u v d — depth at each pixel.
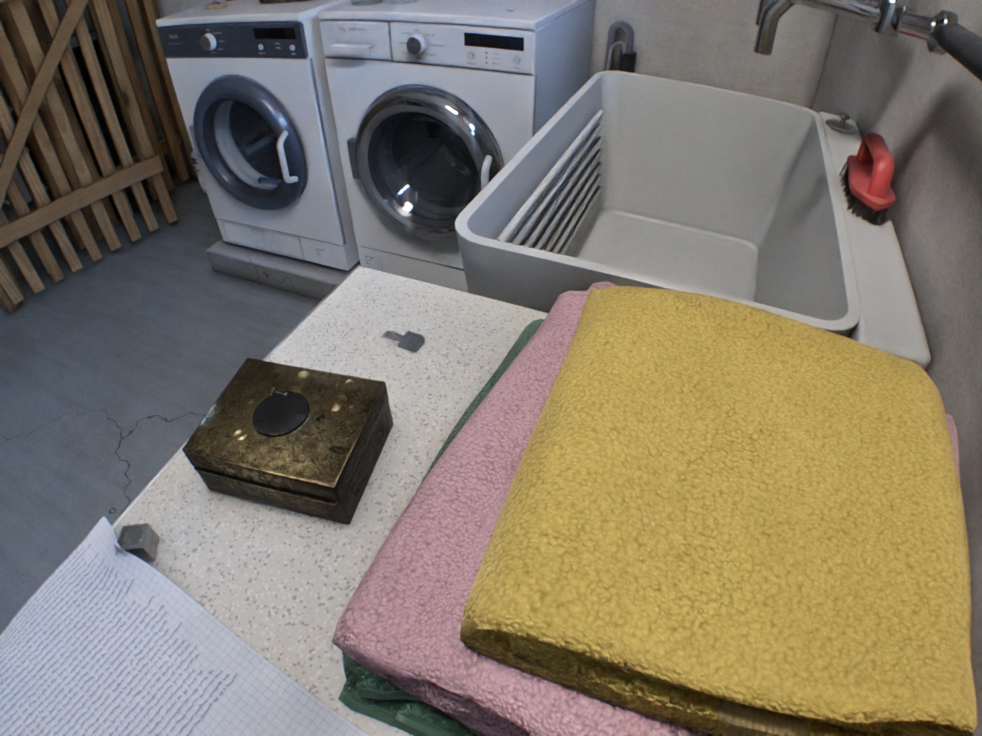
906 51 0.704
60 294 2.013
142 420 1.546
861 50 0.991
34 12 1.623
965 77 0.493
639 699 0.219
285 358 0.500
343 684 0.302
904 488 0.246
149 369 1.702
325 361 0.497
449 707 0.251
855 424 0.281
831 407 0.290
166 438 1.500
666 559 0.227
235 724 0.280
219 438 0.371
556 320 0.426
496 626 0.208
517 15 1.184
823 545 0.230
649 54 1.611
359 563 0.359
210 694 0.291
